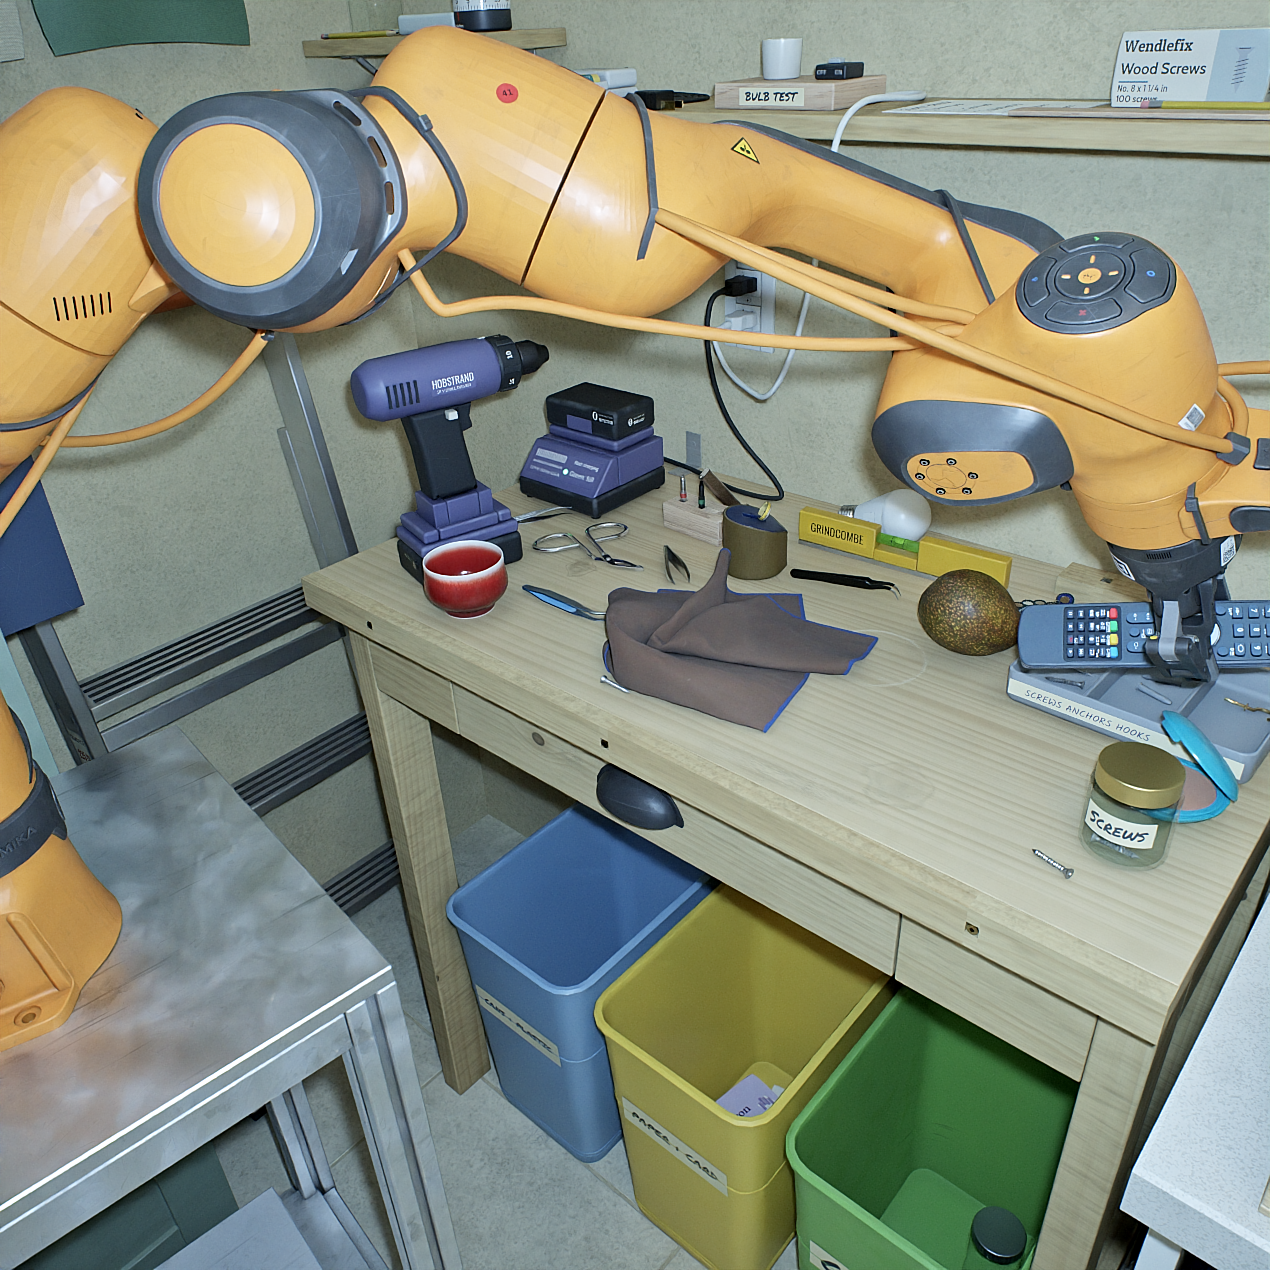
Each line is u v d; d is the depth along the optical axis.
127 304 0.556
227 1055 0.679
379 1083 0.772
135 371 1.353
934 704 0.881
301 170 0.468
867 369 1.149
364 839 1.923
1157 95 0.799
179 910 0.793
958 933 0.699
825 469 1.241
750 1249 1.272
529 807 2.042
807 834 0.760
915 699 0.889
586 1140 1.461
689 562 1.128
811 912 0.856
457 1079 1.581
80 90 0.525
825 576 1.065
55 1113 0.648
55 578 0.974
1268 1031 0.582
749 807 0.791
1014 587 1.047
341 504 1.507
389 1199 0.869
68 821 0.890
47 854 0.712
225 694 1.507
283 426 1.537
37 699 1.390
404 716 1.264
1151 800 0.673
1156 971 0.633
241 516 1.531
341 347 1.569
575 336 1.427
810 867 0.834
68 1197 0.628
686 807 0.911
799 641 0.948
